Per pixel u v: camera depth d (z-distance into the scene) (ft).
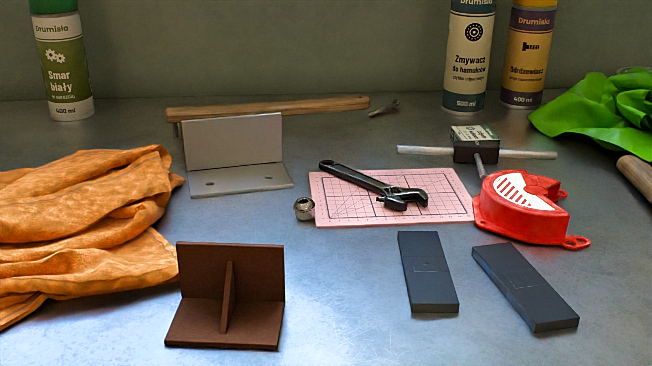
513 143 2.878
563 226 2.098
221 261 1.750
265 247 1.722
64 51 2.969
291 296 1.848
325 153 2.772
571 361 1.608
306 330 1.713
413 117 3.174
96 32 3.293
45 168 2.365
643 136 2.699
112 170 2.376
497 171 2.612
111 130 3.008
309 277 1.934
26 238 1.964
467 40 3.031
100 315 1.768
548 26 3.103
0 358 1.612
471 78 3.107
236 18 3.318
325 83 3.510
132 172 2.304
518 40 3.150
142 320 1.749
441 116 3.188
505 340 1.679
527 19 3.086
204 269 1.765
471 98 3.153
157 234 2.131
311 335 1.695
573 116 2.943
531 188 2.245
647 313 1.782
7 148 2.813
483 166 2.531
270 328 1.695
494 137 2.775
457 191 2.431
